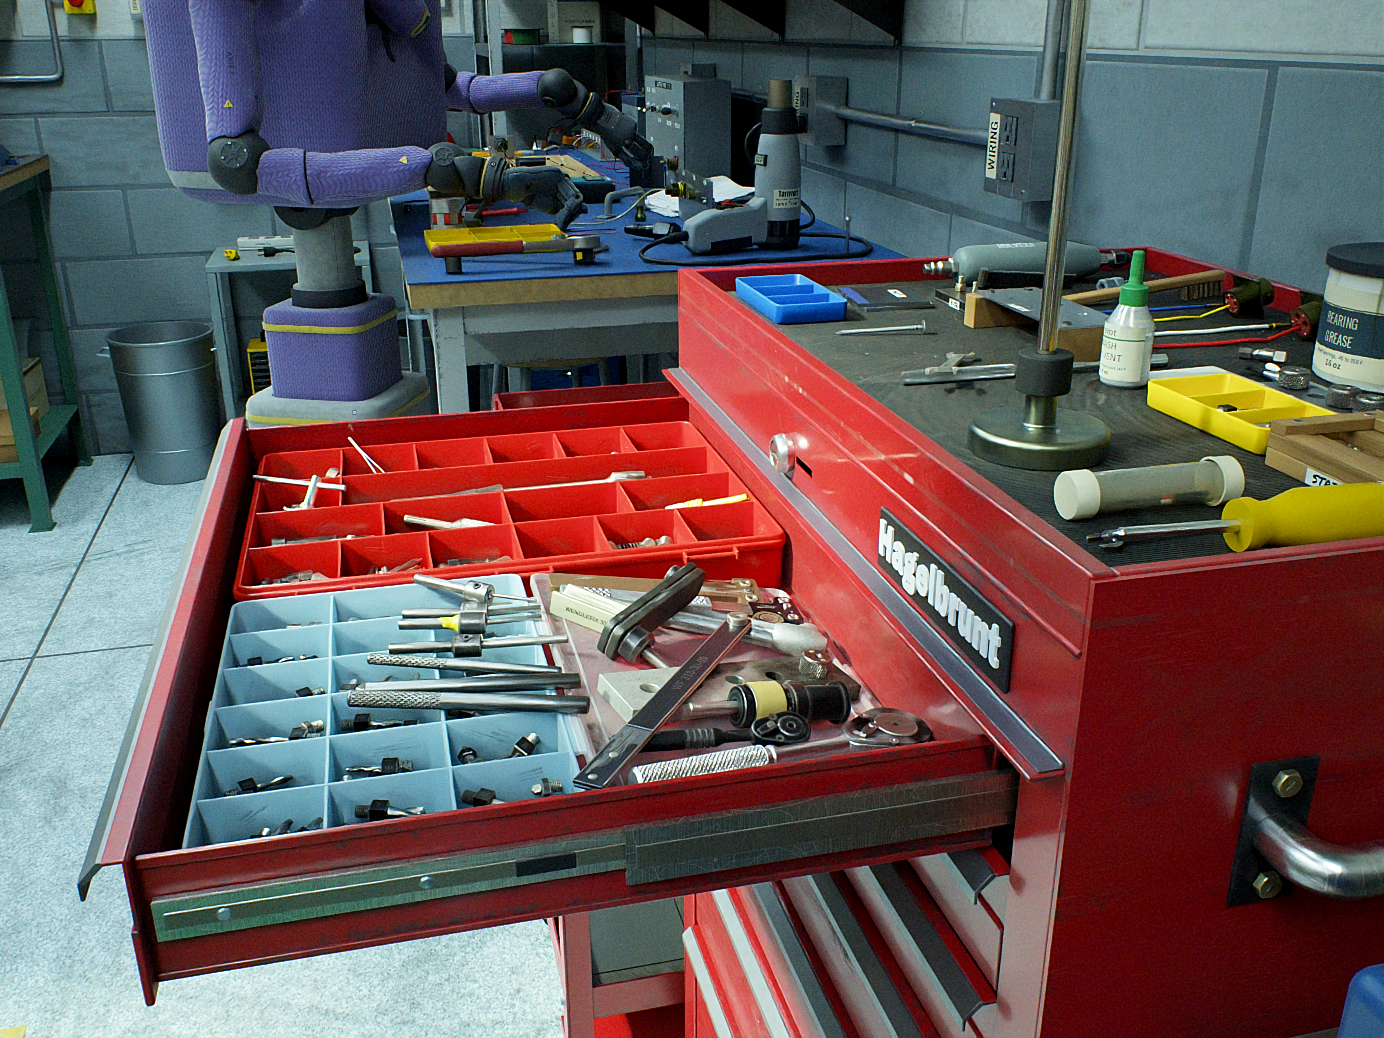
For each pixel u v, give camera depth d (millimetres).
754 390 903
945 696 615
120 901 1913
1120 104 1285
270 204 2020
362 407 2177
